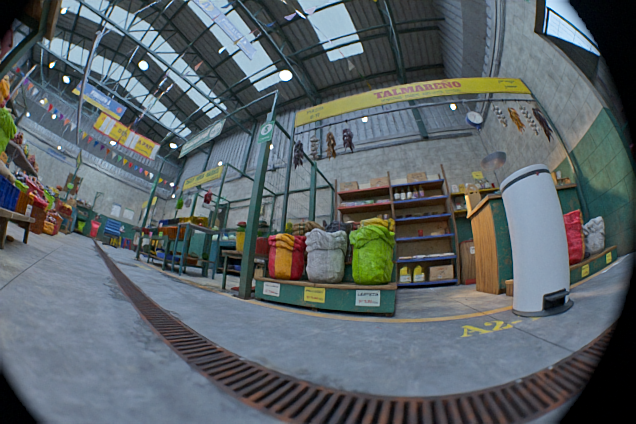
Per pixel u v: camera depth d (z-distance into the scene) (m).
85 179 4.864
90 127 4.887
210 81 5.326
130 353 0.245
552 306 0.221
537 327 0.199
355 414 0.191
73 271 0.567
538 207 0.388
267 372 0.355
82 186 4.734
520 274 0.440
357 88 5.082
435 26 2.551
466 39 1.756
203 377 0.272
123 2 1.666
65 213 2.192
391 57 3.872
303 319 0.944
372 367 0.374
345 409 0.214
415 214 2.842
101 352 0.183
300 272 1.522
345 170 4.210
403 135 3.734
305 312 1.129
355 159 4.175
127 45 3.346
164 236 2.468
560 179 0.641
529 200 0.437
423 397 0.193
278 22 3.526
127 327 0.361
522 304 0.374
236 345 0.496
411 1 2.231
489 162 1.092
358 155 4.170
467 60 2.166
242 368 0.356
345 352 0.497
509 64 1.023
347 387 0.289
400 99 1.752
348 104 2.087
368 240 1.177
